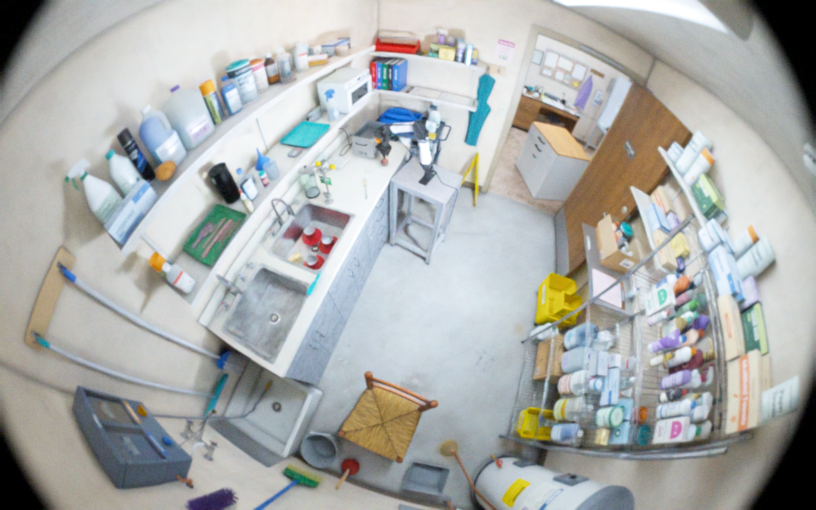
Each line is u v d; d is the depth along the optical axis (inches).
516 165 137.11
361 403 55.24
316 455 57.51
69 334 12.70
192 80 25.44
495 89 78.04
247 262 55.89
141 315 28.41
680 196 34.83
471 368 76.82
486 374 75.56
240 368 58.33
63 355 10.23
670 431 15.43
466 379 74.81
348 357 78.08
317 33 46.83
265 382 69.64
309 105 58.99
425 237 105.21
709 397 13.13
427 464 55.78
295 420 63.92
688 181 26.12
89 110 10.71
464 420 67.28
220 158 39.21
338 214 66.08
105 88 11.61
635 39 30.62
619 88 106.28
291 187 65.15
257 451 46.29
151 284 30.32
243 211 41.20
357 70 59.35
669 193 39.31
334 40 50.64
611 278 52.71
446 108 92.62
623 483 22.26
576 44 49.87
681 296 27.03
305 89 54.39
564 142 103.29
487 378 74.79
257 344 51.93
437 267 97.62
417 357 78.89
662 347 23.52
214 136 28.92
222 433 44.21
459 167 115.19
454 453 55.64
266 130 48.41
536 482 34.34
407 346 80.87
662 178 39.63
